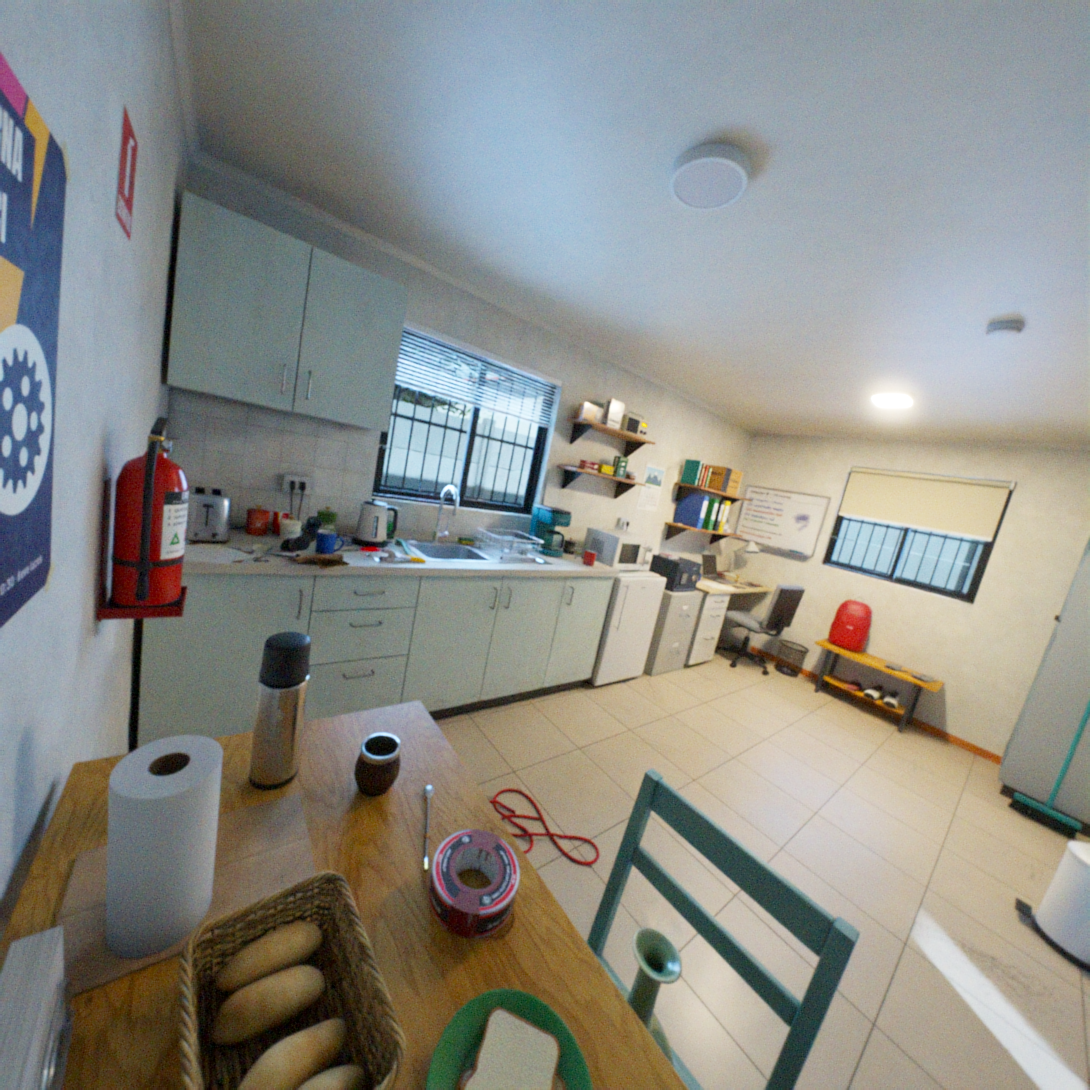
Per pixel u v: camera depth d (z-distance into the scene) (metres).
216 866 0.610
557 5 0.840
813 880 1.686
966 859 1.960
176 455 1.763
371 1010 0.459
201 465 1.821
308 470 2.078
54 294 0.545
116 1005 0.446
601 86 1.000
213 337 1.510
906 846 1.978
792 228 1.352
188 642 1.456
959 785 2.608
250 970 0.469
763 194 1.234
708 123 1.039
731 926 1.431
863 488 3.793
